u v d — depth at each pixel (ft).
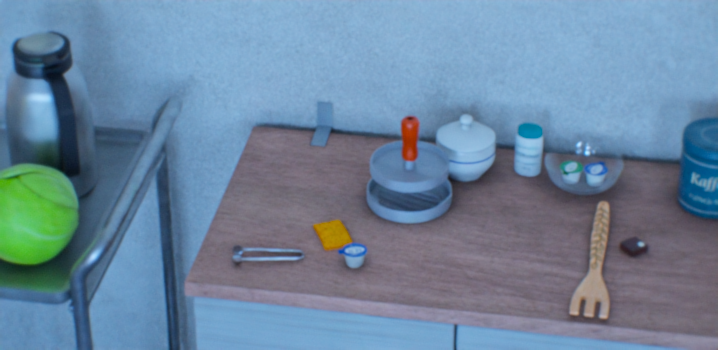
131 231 10.552
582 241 8.981
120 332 10.973
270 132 9.871
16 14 9.906
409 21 9.491
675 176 9.479
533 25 9.373
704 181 9.034
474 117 9.728
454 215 9.180
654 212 9.196
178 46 9.827
